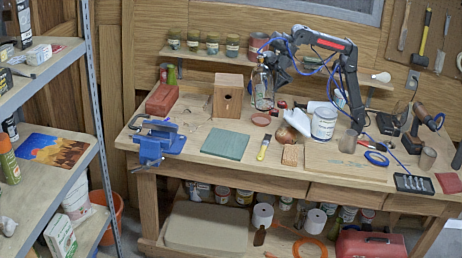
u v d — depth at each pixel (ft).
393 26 4.845
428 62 4.765
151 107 5.345
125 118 6.765
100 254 6.325
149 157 4.220
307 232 6.438
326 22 5.241
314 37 4.230
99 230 5.085
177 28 5.809
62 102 6.776
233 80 5.235
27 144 4.479
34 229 3.314
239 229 6.278
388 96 5.611
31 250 3.593
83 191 4.940
